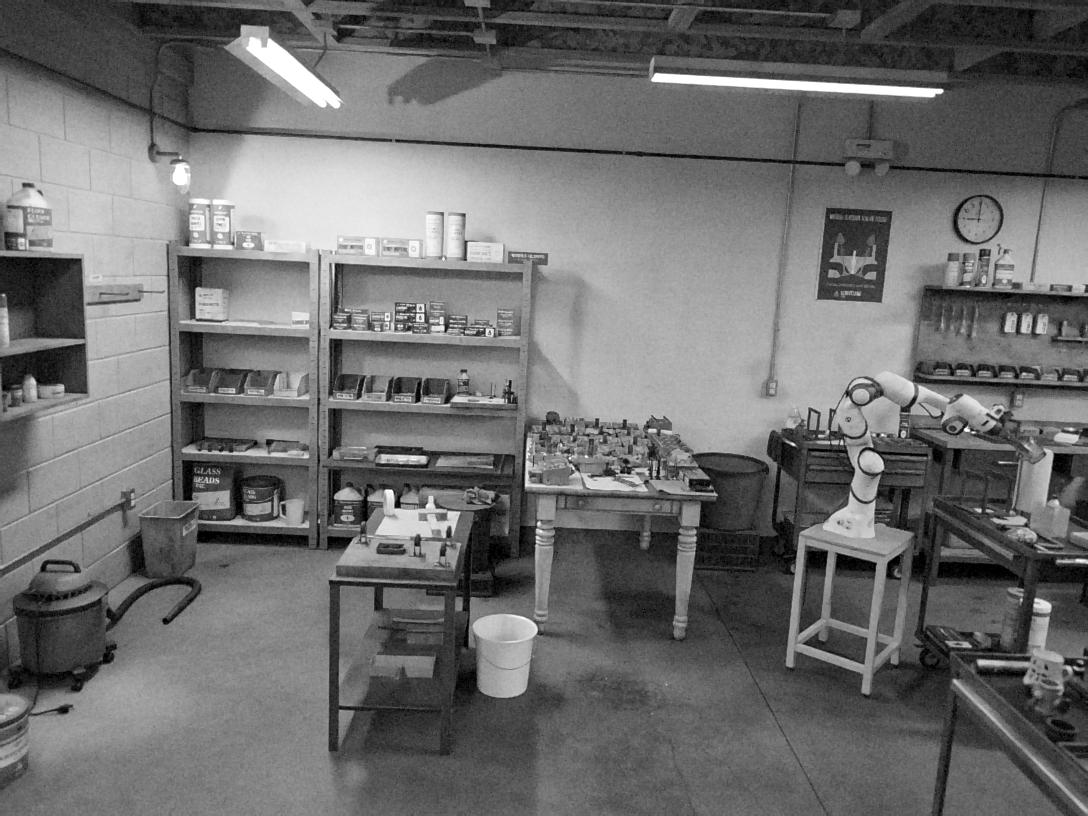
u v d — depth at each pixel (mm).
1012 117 5099
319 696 3403
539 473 3964
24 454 3550
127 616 4056
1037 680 2031
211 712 3243
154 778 2819
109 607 3821
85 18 3792
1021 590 3868
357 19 4409
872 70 3416
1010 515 3647
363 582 2918
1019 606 3747
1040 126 5110
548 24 3866
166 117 4622
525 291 4873
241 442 5239
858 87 3441
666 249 5203
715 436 5404
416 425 5367
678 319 5276
